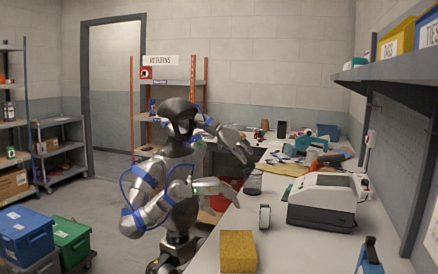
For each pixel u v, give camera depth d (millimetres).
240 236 804
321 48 2527
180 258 1043
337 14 2412
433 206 646
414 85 660
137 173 875
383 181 1163
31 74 3111
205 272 713
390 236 872
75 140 3672
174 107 925
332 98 2591
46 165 3500
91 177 3752
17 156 2726
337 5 2393
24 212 1560
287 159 1782
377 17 1505
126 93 4686
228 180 2764
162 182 939
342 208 885
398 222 895
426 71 234
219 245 775
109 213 2793
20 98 3003
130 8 3050
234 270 709
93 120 5037
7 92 2804
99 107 4932
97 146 5122
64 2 3336
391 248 802
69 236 1727
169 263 1033
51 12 3230
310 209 927
